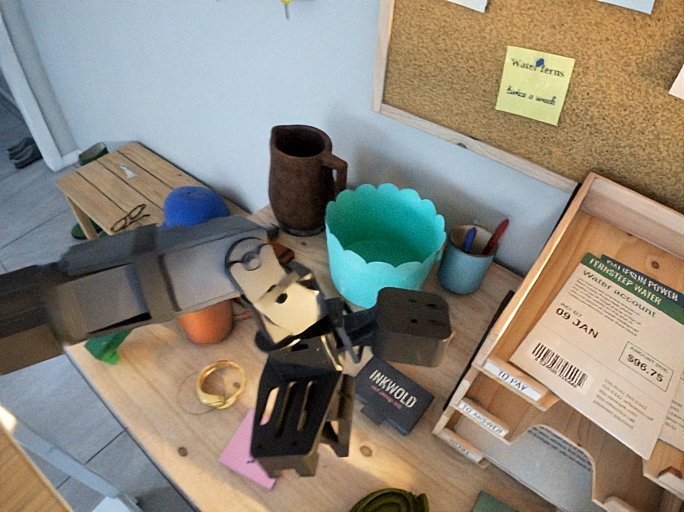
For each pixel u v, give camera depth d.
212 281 0.225
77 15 1.303
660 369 0.376
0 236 1.802
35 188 2.054
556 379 0.369
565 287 0.446
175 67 1.091
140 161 1.442
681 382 0.368
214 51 0.944
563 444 0.503
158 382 0.568
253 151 1.079
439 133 0.665
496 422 0.420
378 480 0.488
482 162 0.663
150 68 1.182
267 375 0.301
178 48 1.030
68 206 1.955
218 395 0.539
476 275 0.647
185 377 0.575
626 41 0.427
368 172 0.847
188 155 1.341
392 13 0.599
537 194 0.631
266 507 0.464
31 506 0.417
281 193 0.704
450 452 0.513
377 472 0.495
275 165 0.678
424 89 0.643
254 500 0.469
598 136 0.511
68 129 2.106
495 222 0.713
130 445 1.199
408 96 0.670
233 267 0.223
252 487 0.479
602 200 0.519
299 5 0.713
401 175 0.793
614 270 0.466
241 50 0.882
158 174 1.389
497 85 0.563
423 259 0.714
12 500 0.418
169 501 1.097
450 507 0.467
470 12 0.527
